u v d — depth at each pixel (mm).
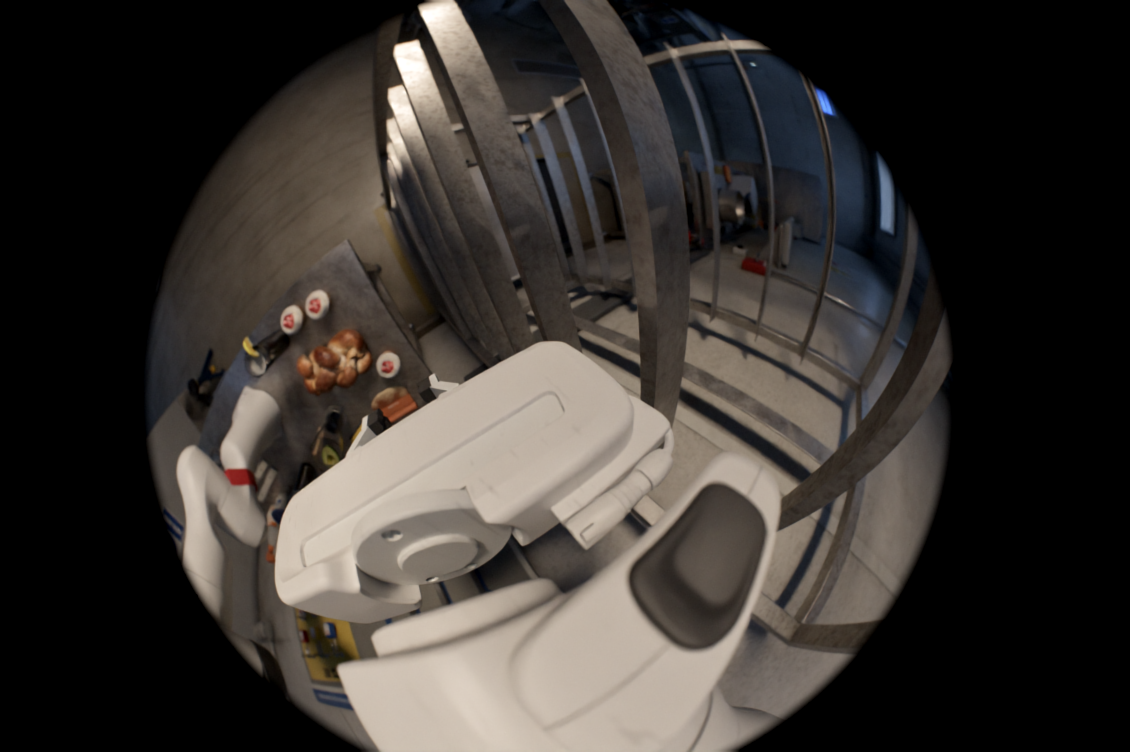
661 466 70
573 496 71
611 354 607
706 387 342
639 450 78
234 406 222
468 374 699
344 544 52
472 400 97
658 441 81
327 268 320
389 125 172
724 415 378
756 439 317
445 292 577
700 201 867
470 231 232
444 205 277
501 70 460
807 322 438
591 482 73
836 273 562
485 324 432
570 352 109
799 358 378
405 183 346
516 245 162
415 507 50
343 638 160
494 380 105
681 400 439
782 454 272
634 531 300
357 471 77
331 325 387
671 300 100
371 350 482
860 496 83
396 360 502
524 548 327
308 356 372
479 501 61
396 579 57
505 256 1032
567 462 67
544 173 1020
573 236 688
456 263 343
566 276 869
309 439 437
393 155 279
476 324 543
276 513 321
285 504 367
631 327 669
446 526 58
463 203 207
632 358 572
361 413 527
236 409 226
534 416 87
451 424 88
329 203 571
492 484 64
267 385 303
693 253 981
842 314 380
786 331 452
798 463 244
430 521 53
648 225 71
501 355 485
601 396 83
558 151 1087
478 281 382
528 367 107
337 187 545
